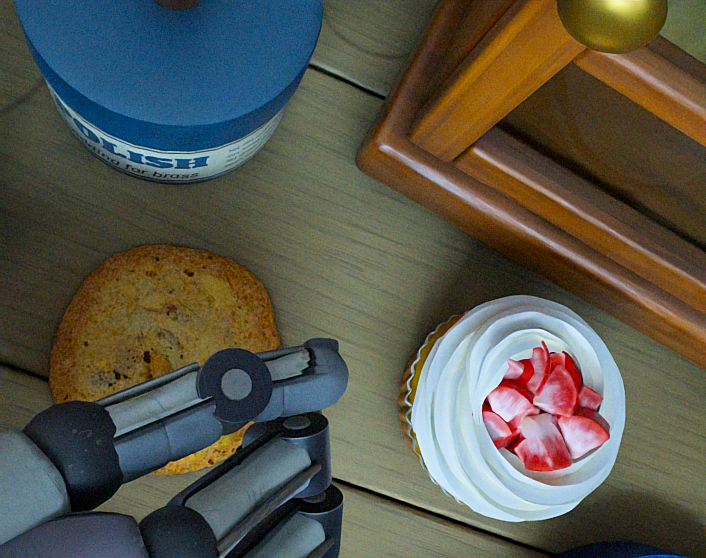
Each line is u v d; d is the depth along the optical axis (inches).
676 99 6.13
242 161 9.39
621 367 10.59
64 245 8.90
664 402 10.67
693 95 6.13
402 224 10.09
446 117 7.86
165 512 4.75
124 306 8.68
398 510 9.38
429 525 9.45
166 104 7.26
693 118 6.23
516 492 8.00
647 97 6.26
